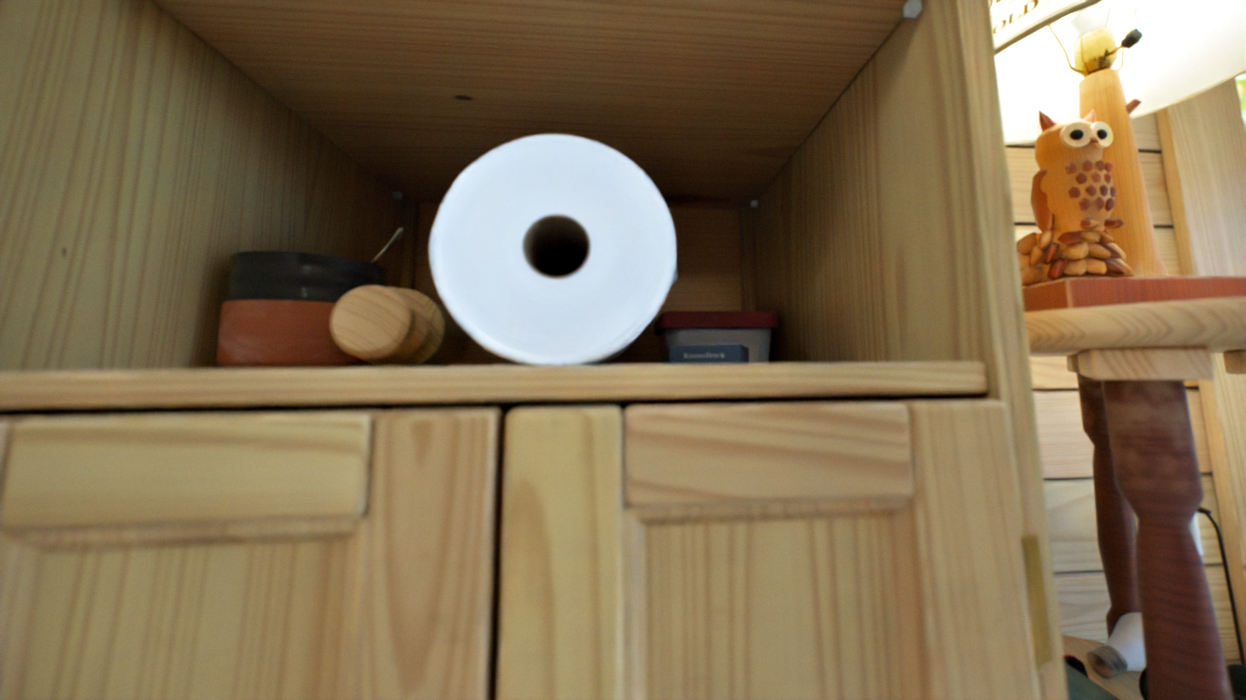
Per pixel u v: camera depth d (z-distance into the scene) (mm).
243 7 319
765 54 372
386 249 391
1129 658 520
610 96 428
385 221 627
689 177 611
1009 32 490
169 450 201
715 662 221
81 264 274
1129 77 624
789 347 566
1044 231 496
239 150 387
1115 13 621
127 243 299
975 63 279
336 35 346
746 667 222
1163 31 587
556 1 317
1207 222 828
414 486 208
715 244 730
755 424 226
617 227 303
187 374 219
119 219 294
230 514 200
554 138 305
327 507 203
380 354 307
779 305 602
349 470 206
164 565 204
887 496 229
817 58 378
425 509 207
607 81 405
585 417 219
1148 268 482
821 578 230
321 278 350
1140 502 310
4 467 196
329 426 208
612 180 307
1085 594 742
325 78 397
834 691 224
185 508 198
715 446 223
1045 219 495
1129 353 303
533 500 212
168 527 200
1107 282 446
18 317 245
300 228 461
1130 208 497
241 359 328
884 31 348
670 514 221
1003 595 227
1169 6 577
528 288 291
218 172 367
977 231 268
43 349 256
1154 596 300
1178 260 838
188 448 201
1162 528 303
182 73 336
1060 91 671
